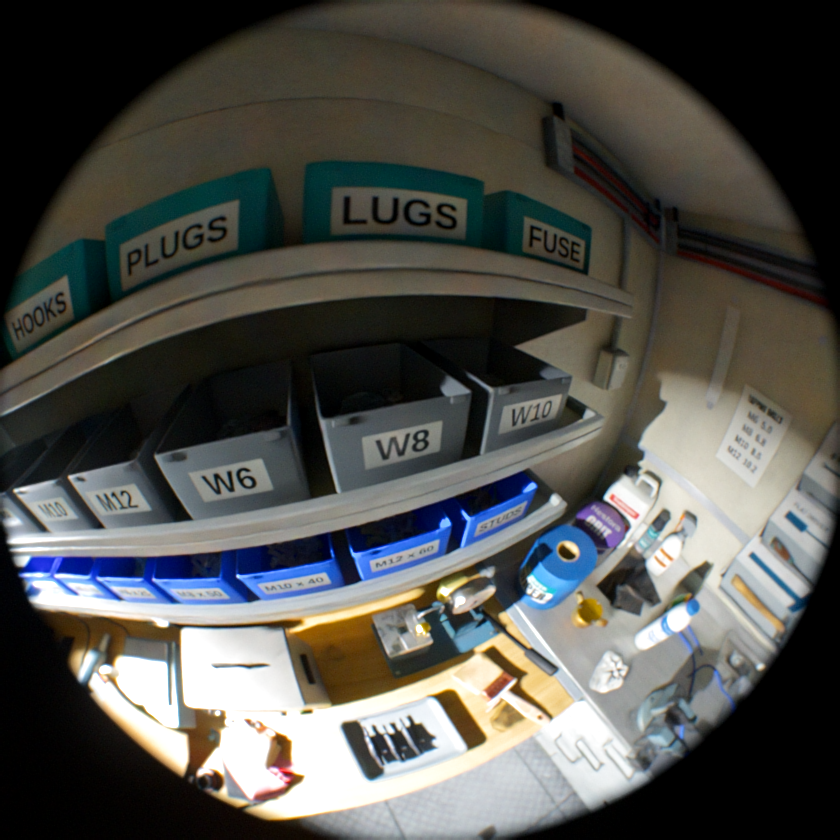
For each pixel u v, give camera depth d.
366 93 0.141
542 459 0.263
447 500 0.344
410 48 0.097
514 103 0.187
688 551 0.528
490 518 0.319
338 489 0.203
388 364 0.335
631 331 0.581
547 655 0.469
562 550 0.629
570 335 0.474
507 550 0.814
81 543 0.076
